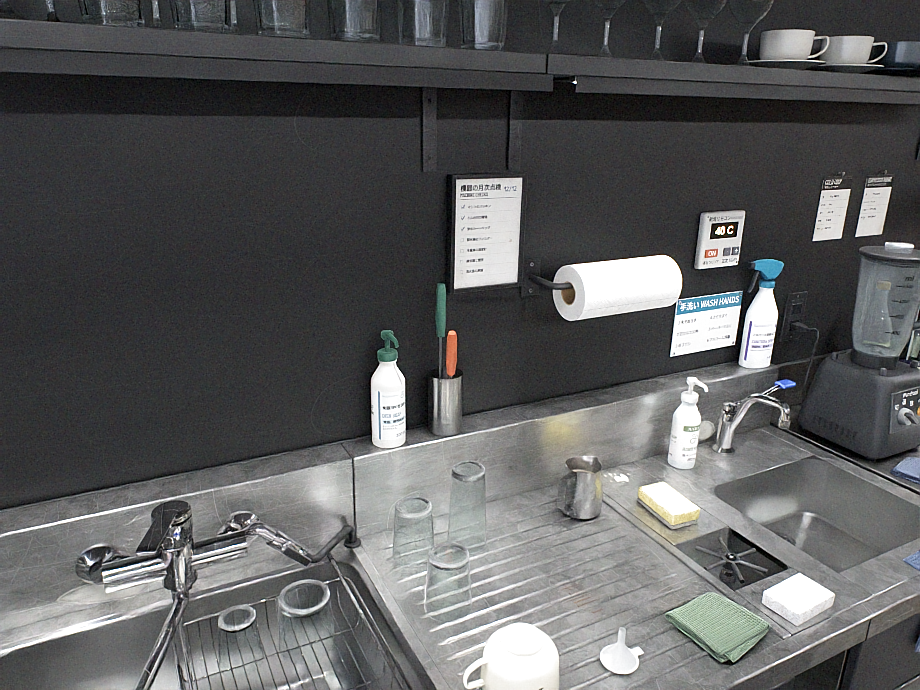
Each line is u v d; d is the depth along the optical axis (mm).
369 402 1214
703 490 1366
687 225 1443
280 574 1101
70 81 878
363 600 1093
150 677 819
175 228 986
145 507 1012
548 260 1304
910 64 1385
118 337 993
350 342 1164
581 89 990
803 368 1748
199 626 1004
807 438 1595
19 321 929
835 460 1495
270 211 1040
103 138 913
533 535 1217
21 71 686
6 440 964
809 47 1238
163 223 977
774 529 1462
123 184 939
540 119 1209
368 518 1200
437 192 1158
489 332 1290
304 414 1163
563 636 985
